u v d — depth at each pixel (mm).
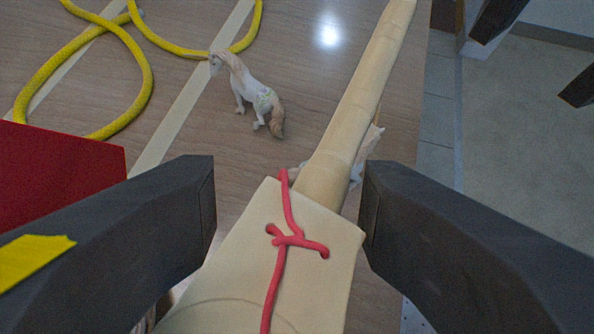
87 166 298
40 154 261
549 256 52
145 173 79
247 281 76
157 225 69
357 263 386
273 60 545
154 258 70
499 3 123
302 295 74
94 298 55
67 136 287
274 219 80
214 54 404
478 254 55
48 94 477
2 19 548
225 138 461
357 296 367
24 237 52
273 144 461
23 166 247
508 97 1579
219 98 496
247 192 421
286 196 80
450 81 1605
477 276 56
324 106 503
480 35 136
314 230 79
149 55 530
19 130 251
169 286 77
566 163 1405
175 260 76
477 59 1701
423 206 68
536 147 1437
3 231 223
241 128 471
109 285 58
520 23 1768
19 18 552
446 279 64
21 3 571
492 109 1532
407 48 585
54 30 544
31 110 460
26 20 551
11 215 230
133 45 512
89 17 529
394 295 371
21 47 519
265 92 411
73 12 547
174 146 448
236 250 78
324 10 622
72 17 563
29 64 503
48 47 523
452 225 61
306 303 74
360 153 359
